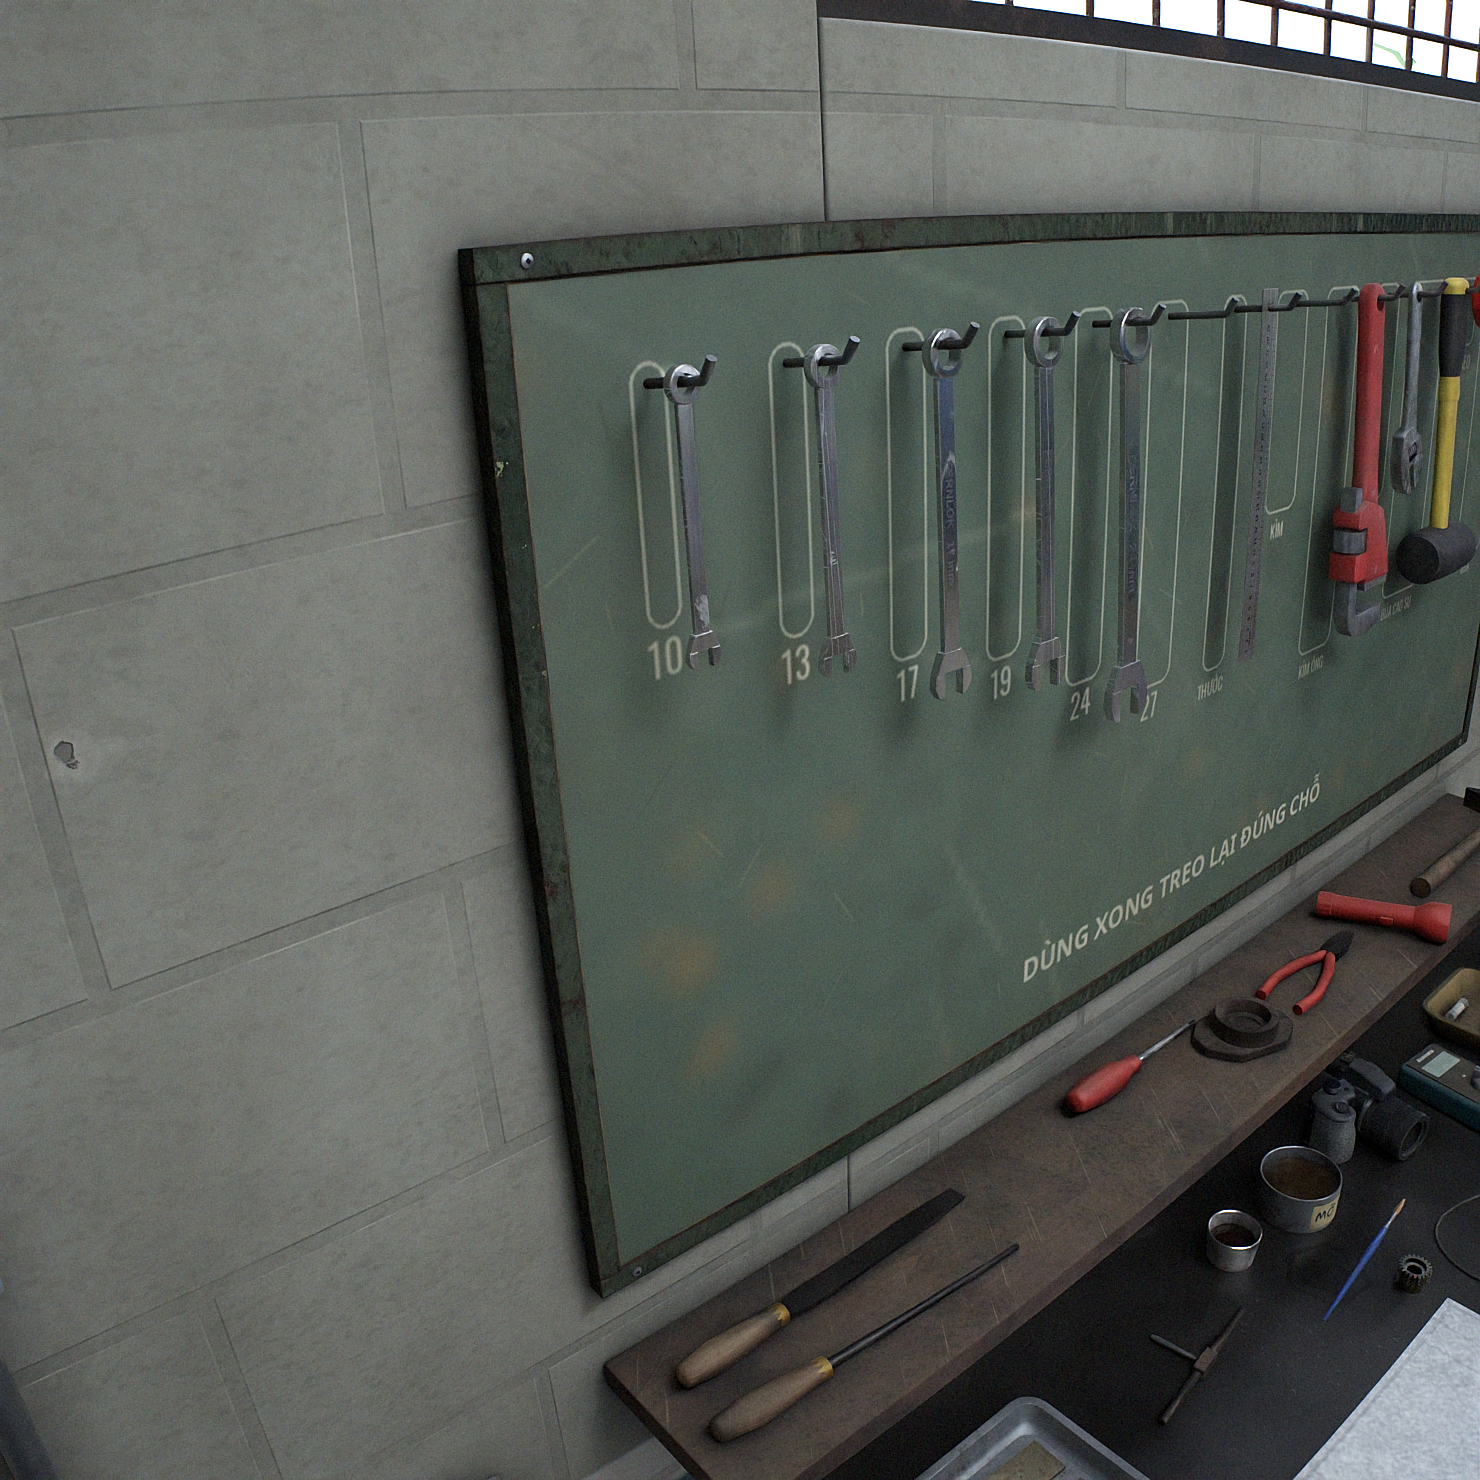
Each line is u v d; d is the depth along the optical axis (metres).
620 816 0.768
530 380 0.650
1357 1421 1.116
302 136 0.555
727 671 0.788
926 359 0.774
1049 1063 1.190
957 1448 1.115
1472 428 1.401
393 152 0.584
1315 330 1.116
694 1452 0.840
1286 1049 1.206
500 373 0.636
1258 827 1.300
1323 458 1.184
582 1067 0.801
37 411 0.519
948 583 0.832
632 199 0.671
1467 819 1.611
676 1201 0.896
